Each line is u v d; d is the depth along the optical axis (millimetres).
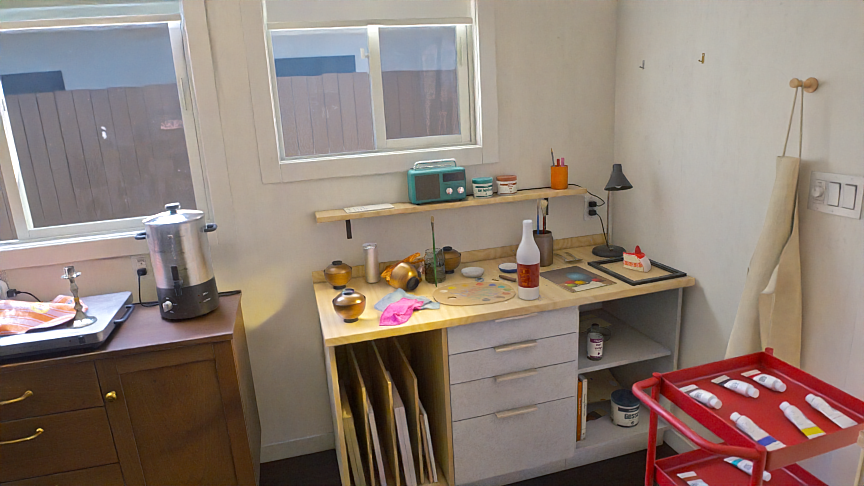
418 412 1953
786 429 1211
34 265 1953
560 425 2075
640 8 2185
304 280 2252
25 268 1961
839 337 1518
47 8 1805
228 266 2157
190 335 1742
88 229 2037
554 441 2086
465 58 2269
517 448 2046
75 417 1687
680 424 1168
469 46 2253
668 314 2180
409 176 2184
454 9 2170
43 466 1695
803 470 1402
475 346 1895
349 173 2184
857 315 1443
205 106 1986
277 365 2306
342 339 1727
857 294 1452
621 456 2281
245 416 1862
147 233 1805
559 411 2058
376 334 1753
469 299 1958
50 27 1818
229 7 1945
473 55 2258
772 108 1647
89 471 1738
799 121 1563
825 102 1476
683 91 2013
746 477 1446
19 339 1609
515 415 2008
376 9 2092
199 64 1948
